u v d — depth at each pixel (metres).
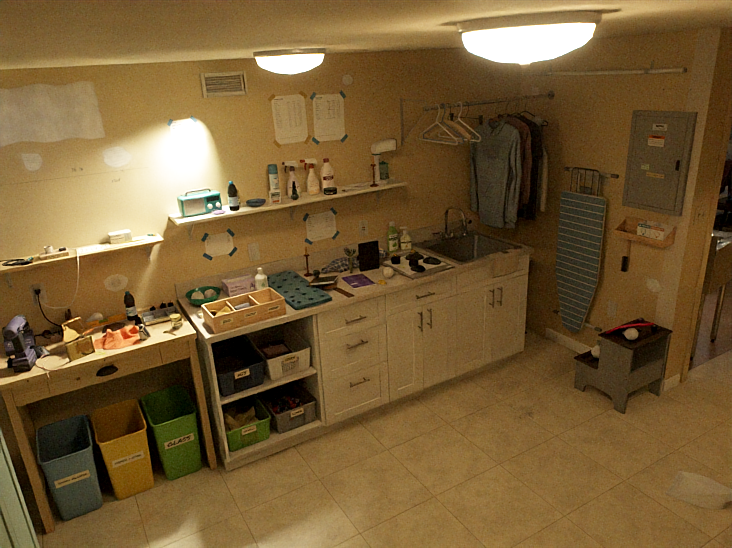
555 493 2.909
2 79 2.611
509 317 3.959
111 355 2.714
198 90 3.054
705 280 3.819
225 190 3.286
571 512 2.785
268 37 1.327
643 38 3.300
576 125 3.834
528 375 3.993
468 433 3.414
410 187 3.945
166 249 3.211
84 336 2.929
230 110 3.170
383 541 2.680
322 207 3.639
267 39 1.408
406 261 3.676
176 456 3.126
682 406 3.550
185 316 3.270
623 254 3.736
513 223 3.856
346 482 3.073
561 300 4.196
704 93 3.074
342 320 3.237
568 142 3.922
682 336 3.643
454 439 3.367
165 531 2.818
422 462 3.190
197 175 3.180
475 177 4.052
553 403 3.657
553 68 3.895
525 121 3.765
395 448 3.320
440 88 3.836
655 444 3.225
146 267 3.183
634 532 2.648
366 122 3.625
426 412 3.642
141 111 2.942
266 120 3.291
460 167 4.119
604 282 3.918
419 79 3.733
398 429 3.490
